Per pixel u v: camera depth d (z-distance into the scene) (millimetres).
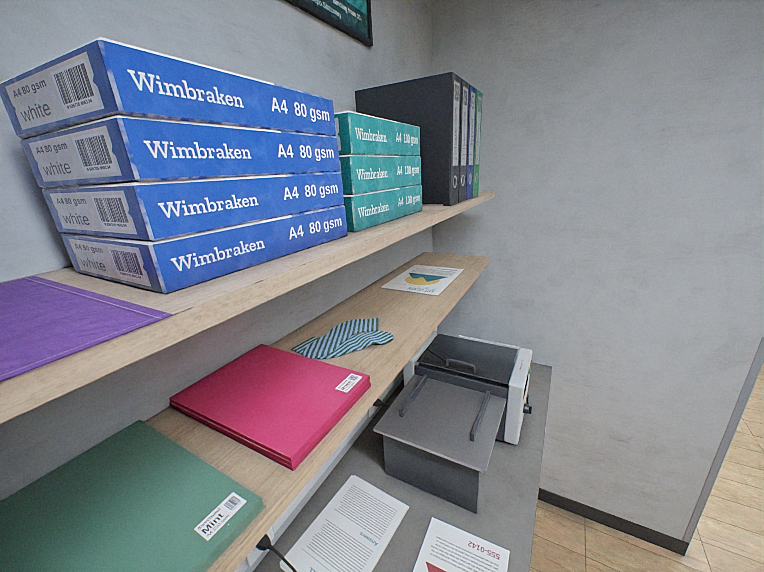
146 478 426
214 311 297
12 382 190
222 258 358
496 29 1250
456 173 903
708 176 1104
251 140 369
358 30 924
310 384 588
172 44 524
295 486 431
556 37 1174
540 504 1848
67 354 209
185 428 532
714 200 1116
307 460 460
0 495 415
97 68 252
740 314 1182
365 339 763
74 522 375
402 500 979
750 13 950
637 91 1119
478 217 1516
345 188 562
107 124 268
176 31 526
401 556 837
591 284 1382
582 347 1485
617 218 1264
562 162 1289
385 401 1403
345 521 926
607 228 1290
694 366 1302
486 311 1651
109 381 504
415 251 1490
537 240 1427
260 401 551
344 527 910
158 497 399
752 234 1099
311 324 877
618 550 1611
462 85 858
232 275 364
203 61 569
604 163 1227
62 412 459
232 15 604
